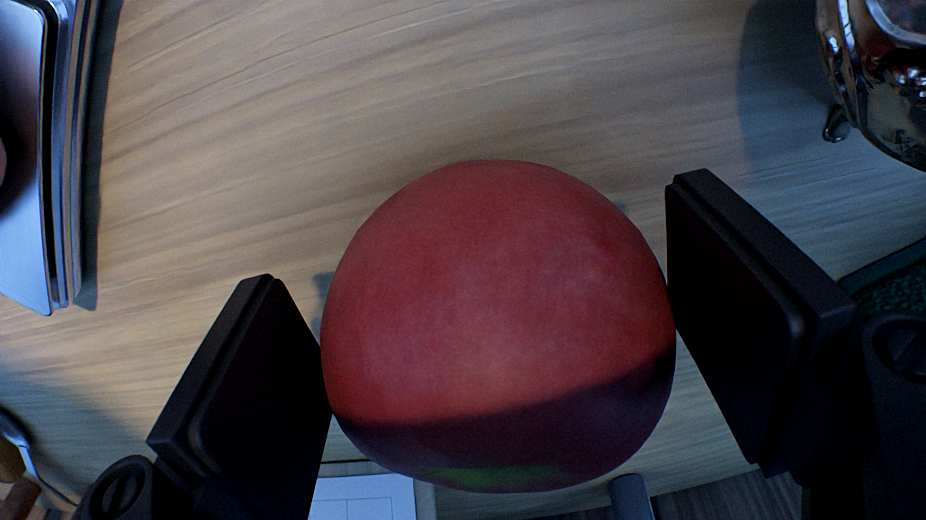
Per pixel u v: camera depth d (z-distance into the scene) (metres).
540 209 0.069
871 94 0.059
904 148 0.061
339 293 0.074
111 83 0.095
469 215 0.069
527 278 0.061
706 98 0.097
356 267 0.074
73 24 0.075
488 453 0.060
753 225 0.052
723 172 0.107
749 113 0.098
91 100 0.097
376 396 0.063
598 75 0.095
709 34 0.088
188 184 0.112
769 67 0.091
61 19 0.072
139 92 0.097
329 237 0.121
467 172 0.080
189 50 0.091
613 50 0.092
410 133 0.104
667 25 0.088
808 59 0.089
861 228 0.116
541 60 0.094
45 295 0.111
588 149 0.105
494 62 0.094
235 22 0.088
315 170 0.110
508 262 0.063
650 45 0.090
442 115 0.102
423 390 0.059
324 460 0.190
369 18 0.089
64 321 0.145
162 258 0.126
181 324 0.142
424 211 0.073
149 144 0.105
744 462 0.199
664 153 0.105
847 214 0.113
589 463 0.066
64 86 0.082
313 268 0.127
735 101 0.096
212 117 0.101
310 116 0.102
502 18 0.089
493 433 0.058
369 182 0.111
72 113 0.089
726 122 0.100
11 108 0.078
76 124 0.092
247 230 0.120
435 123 0.103
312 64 0.095
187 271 0.129
